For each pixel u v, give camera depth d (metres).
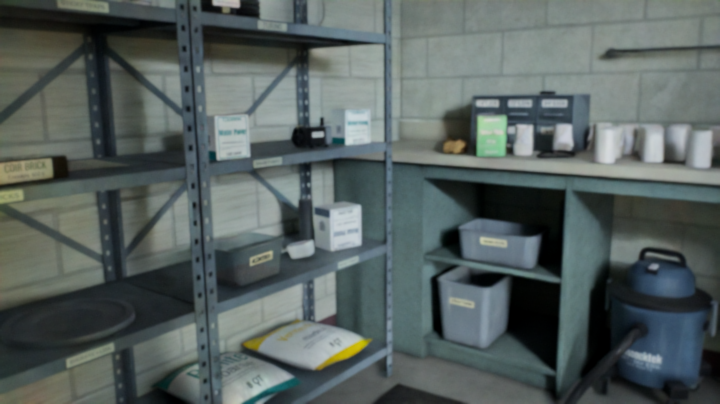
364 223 2.730
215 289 1.710
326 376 2.209
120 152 1.947
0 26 1.615
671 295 2.149
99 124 1.864
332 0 2.680
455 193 2.738
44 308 1.658
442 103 3.042
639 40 2.451
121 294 1.814
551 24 2.653
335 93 2.760
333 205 2.350
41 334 1.485
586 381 2.156
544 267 2.357
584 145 2.571
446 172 2.439
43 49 1.726
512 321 2.797
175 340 2.192
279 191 2.538
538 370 2.330
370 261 2.742
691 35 2.337
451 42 2.960
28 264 1.753
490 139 2.321
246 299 1.812
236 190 2.351
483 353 2.467
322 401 2.289
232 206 2.342
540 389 2.362
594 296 2.509
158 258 2.100
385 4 2.255
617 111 2.542
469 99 2.947
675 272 2.157
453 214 2.743
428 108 3.095
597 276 2.514
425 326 2.643
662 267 2.190
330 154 2.053
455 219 2.763
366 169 2.677
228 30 1.920
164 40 2.032
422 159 2.458
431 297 2.659
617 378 2.446
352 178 2.734
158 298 1.775
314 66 2.630
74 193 1.360
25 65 1.692
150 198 2.051
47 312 1.638
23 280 1.746
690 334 2.132
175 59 2.073
